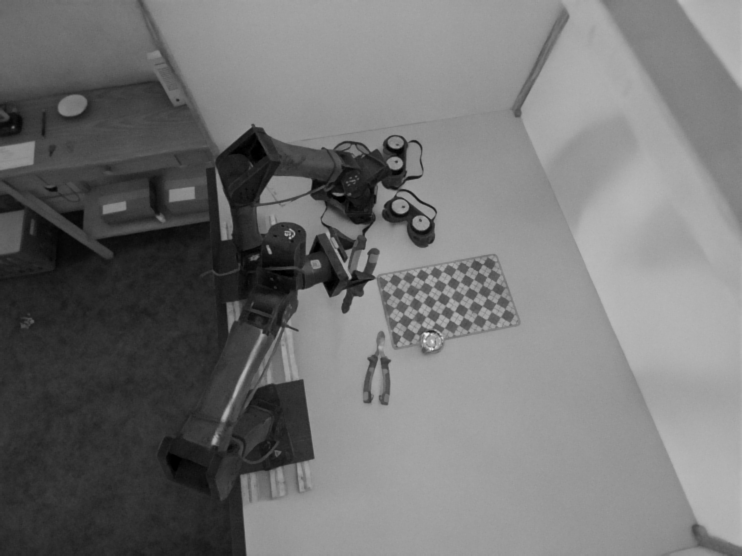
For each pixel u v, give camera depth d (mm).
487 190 1222
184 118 1481
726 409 787
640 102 155
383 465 941
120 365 1894
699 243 141
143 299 2015
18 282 2041
